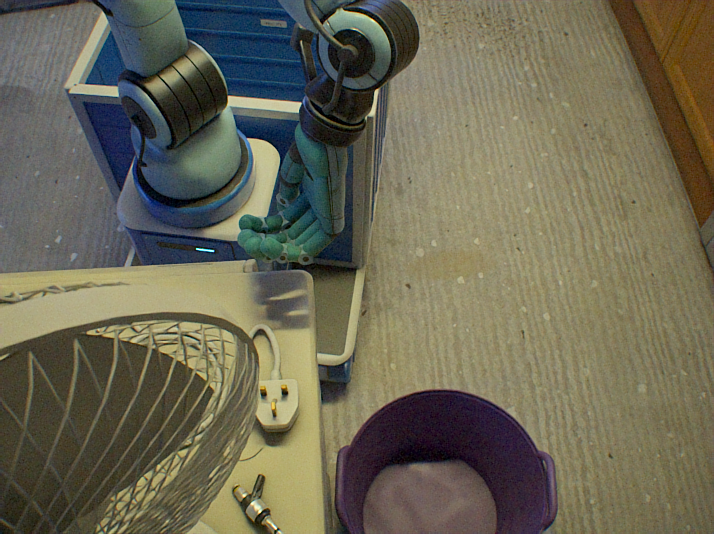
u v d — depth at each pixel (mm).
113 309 267
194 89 974
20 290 842
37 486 245
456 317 1775
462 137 2078
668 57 1977
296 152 734
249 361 409
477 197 1966
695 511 1518
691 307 1789
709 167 1802
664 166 2030
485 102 2152
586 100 2163
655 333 1751
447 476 1565
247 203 1177
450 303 1795
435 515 1520
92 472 268
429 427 1500
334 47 608
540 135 2085
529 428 1626
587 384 1681
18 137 2081
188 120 987
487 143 2067
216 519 706
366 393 1671
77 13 2375
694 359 1713
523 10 2380
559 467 1577
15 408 291
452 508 1528
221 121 1080
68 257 1861
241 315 827
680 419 1632
